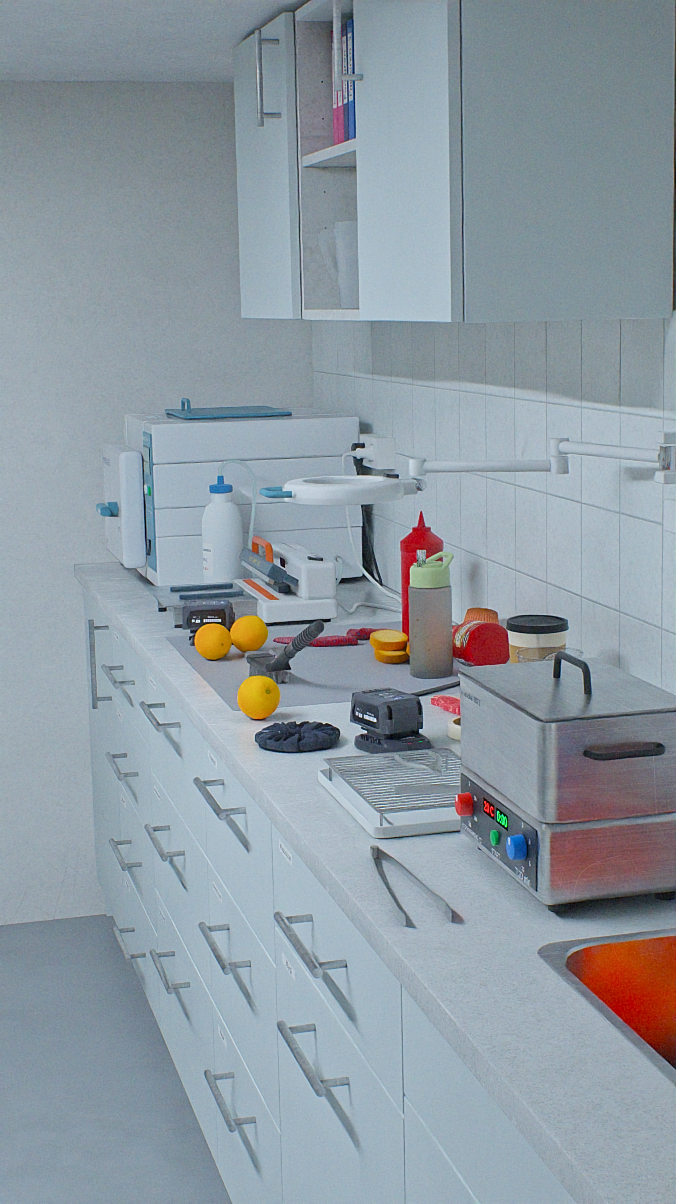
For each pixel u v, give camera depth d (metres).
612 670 2.002
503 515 3.175
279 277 3.334
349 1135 2.061
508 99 2.352
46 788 4.457
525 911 1.841
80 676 4.435
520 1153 1.481
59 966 4.191
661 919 1.809
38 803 4.458
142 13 3.255
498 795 1.928
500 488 3.181
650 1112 1.384
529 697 1.877
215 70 4.078
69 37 3.527
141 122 4.267
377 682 2.953
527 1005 1.597
